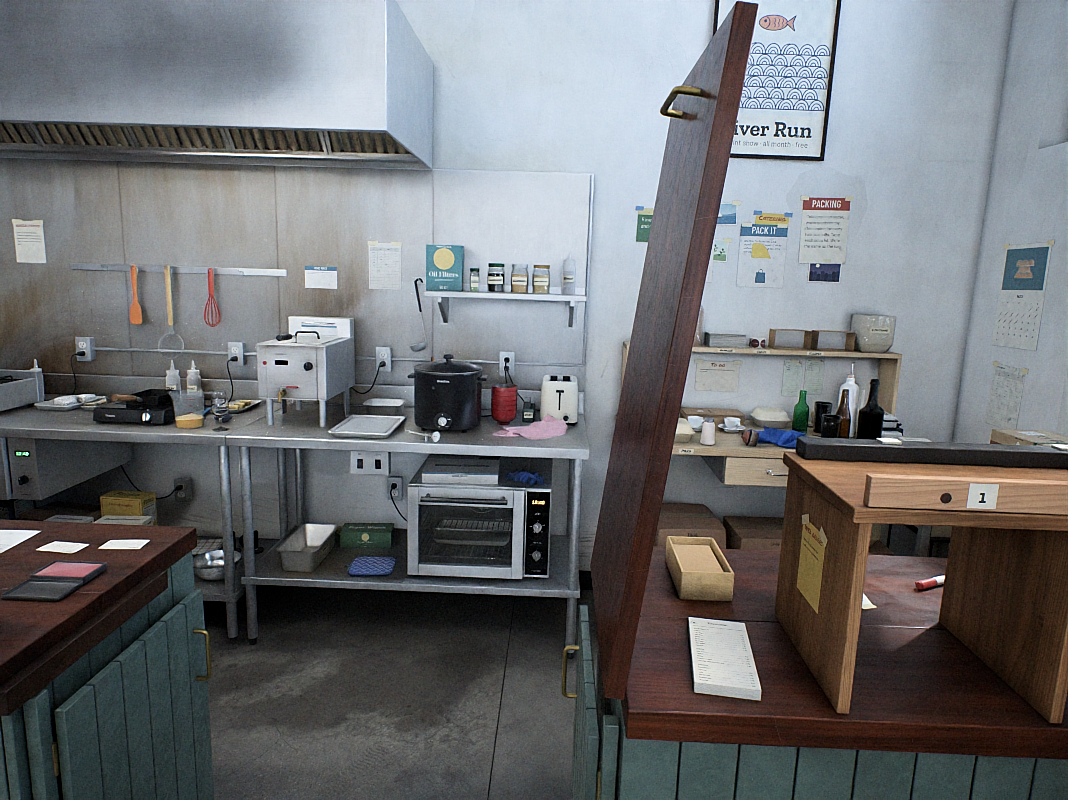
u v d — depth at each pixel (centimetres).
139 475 341.9
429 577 285.0
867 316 302.2
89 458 302.5
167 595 155.8
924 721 101.7
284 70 225.7
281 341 281.7
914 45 297.5
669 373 94.3
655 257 122.5
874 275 314.9
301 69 225.5
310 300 323.6
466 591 278.1
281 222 317.7
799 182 308.7
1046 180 269.9
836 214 310.5
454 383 275.8
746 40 86.7
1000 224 297.1
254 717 239.9
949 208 308.8
